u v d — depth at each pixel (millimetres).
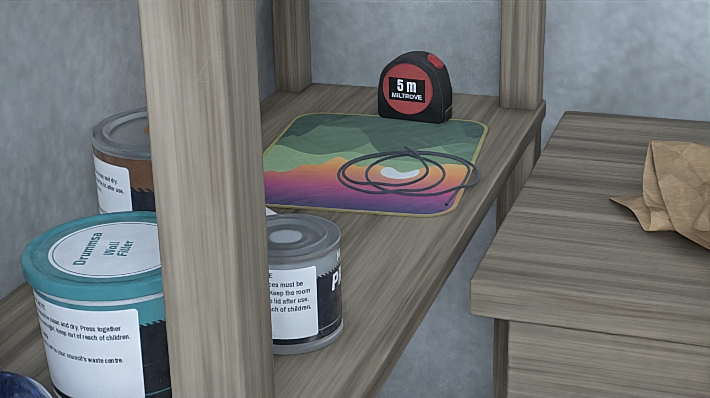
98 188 889
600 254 977
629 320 911
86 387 744
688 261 962
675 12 1260
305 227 843
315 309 812
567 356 944
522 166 1319
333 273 817
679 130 1251
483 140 1201
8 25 903
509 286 933
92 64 1022
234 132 550
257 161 579
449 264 963
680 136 1234
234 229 562
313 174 1125
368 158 1158
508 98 1296
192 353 593
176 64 538
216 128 543
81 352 733
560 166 1164
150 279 716
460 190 1080
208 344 588
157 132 554
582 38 1301
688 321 896
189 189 559
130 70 1085
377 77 1392
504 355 1410
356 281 919
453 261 975
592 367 941
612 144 1216
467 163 1140
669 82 1288
